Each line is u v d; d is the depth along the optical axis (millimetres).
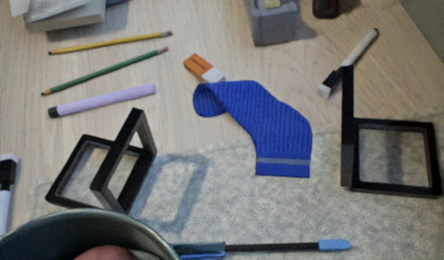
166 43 571
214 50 556
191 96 517
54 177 468
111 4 618
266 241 406
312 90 505
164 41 574
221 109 497
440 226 398
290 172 440
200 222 423
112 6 624
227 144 470
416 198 415
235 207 428
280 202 427
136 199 444
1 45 601
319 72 519
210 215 426
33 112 527
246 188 439
